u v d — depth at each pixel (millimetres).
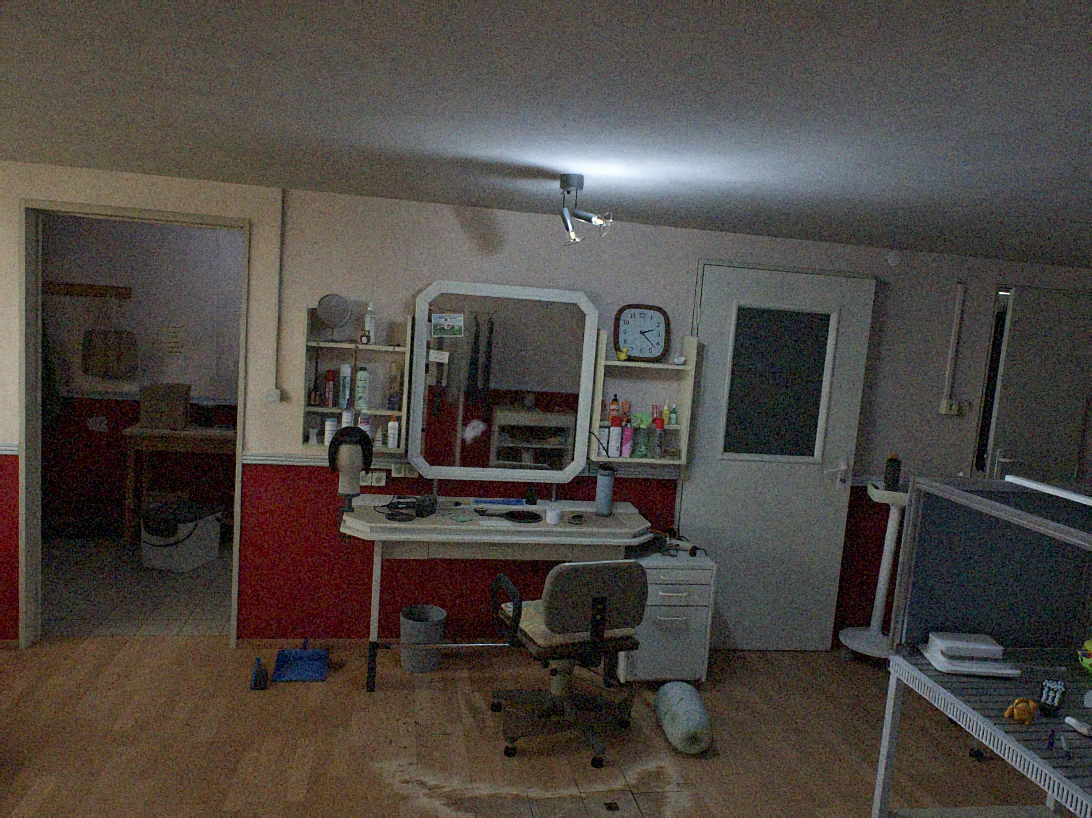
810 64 1413
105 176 3437
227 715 3186
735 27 1266
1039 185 2293
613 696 3593
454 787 2821
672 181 2673
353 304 3692
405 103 1902
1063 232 3147
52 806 2558
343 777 2831
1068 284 4379
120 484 5475
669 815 2754
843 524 4200
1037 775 1818
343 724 3184
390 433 3645
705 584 3633
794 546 4176
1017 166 2077
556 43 1403
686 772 3026
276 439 3708
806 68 1436
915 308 4214
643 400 4007
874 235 3668
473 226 3745
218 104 2057
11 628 3604
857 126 1803
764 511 4127
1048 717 2054
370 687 3459
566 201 3324
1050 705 2071
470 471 3777
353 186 3354
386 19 1348
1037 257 4045
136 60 1709
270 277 3612
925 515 2405
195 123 2315
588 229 3845
